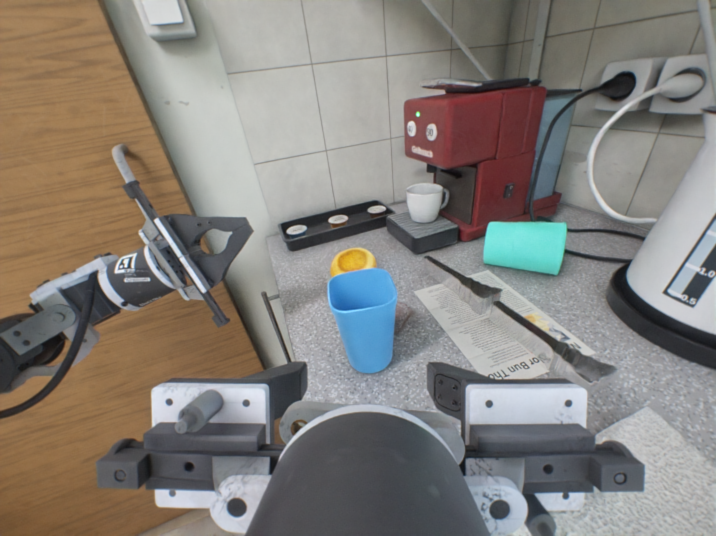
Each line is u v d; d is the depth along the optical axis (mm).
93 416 668
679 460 196
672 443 203
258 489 79
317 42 509
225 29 457
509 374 292
